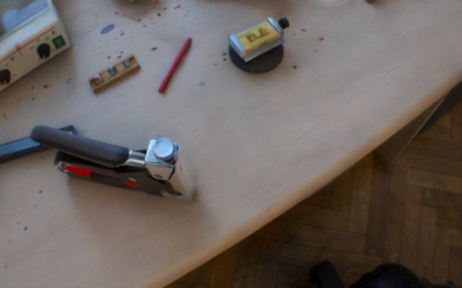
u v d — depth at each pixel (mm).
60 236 446
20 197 469
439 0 617
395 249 1217
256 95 528
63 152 427
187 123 511
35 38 507
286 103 521
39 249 438
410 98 523
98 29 592
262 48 525
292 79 538
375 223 1261
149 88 537
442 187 1305
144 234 448
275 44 528
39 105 532
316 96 525
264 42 522
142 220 456
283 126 507
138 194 470
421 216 1262
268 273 1203
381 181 1326
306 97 525
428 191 1302
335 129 503
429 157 1360
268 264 1215
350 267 1200
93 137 506
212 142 499
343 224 1265
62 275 424
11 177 482
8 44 498
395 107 516
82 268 429
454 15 601
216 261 1224
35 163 491
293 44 565
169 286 1188
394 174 1336
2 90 548
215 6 603
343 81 536
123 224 454
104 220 456
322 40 568
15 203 465
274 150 492
